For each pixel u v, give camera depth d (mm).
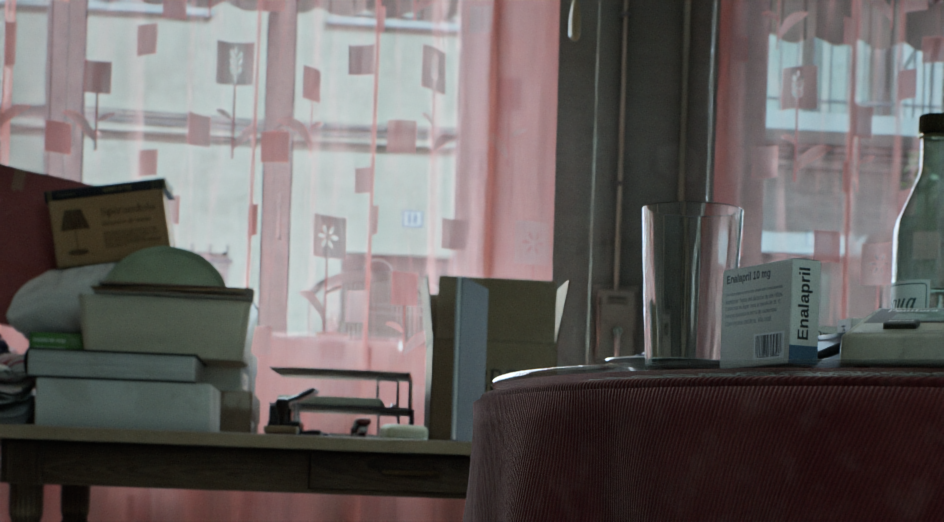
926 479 1221
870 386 1241
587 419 1388
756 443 1274
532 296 3898
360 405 3910
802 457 1251
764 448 1269
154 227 3865
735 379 1296
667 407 1322
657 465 1323
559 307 3997
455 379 3509
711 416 1297
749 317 1382
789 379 1274
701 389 1304
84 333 3586
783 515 1252
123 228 3858
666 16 4549
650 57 4547
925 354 1328
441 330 3891
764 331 1363
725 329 1414
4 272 4044
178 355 3495
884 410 1235
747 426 1279
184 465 3506
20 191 4045
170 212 4025
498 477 1507
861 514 1227
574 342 4540
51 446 3483
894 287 1757
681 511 1306
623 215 4546
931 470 1221
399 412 4026
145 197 3862
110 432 3399
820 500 1239
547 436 1421
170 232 3937
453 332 3895
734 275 1404
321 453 3525
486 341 3706
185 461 3506
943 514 1219
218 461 3512
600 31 4535
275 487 3522
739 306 1396
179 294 3575
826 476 1240
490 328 3901
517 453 1455
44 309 3820
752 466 1273
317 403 3904
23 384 3603
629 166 4546
